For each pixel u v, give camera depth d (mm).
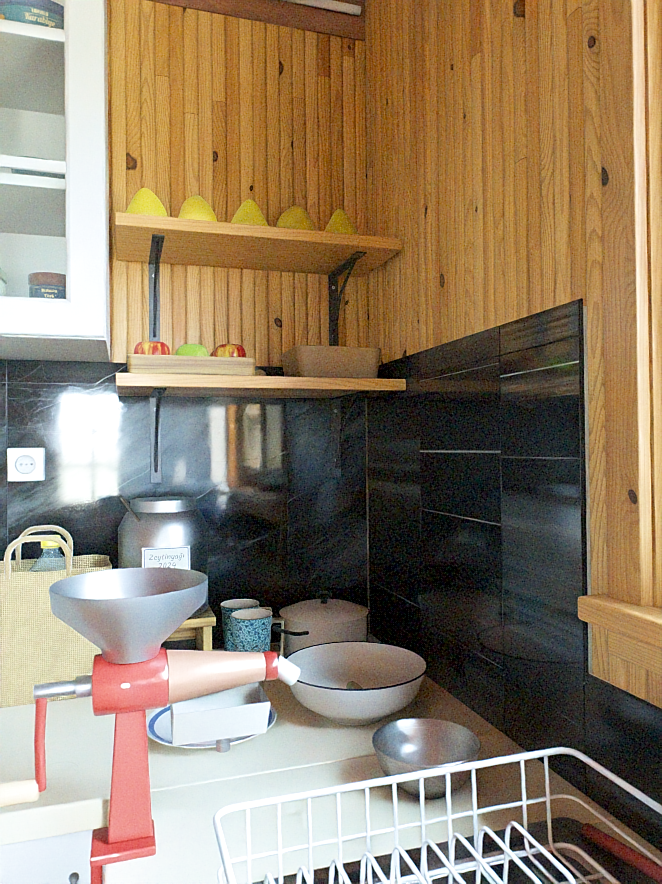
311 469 1569
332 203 1607
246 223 1365
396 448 1440
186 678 754
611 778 665
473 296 1139
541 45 944
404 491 1400
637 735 766
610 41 784
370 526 1596
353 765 946
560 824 788
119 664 739
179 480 1477
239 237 1301
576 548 867
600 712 826
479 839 631
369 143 1606
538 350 943
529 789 875
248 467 1524
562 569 895
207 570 1370
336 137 1607
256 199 1547
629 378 759
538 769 928
